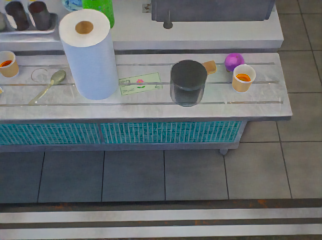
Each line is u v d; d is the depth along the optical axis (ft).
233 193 6.010
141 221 5.769
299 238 5.666
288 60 7.384
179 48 3.850
